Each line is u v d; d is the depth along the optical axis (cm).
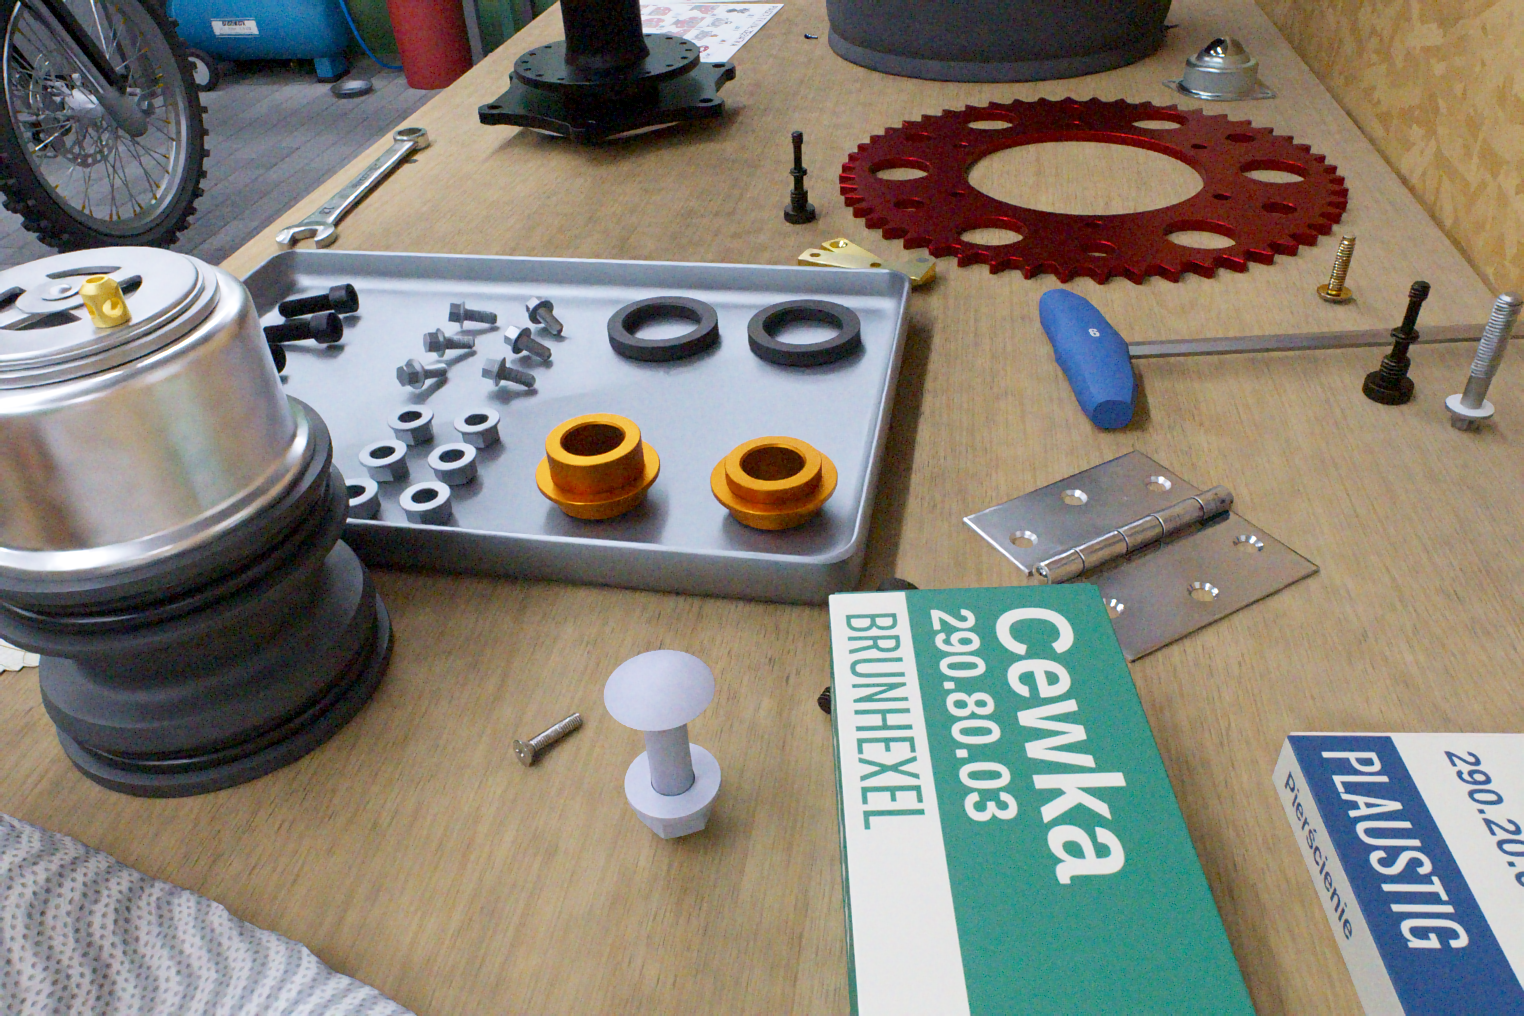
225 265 56.7
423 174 66.2
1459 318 45.7
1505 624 31.4
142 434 24.0
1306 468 37.9
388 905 25.9
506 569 34.7
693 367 45.1
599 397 43.5
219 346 25.0
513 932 25.2
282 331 47.9
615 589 34.6
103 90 236.9
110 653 25.7
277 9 392.5
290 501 27.0
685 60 67.8
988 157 63.6
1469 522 35.1
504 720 30.4
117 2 252.4
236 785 29.0
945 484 38.2
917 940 19.6
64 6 222.1
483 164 67.0
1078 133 64.7
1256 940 24.1
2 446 23.2
